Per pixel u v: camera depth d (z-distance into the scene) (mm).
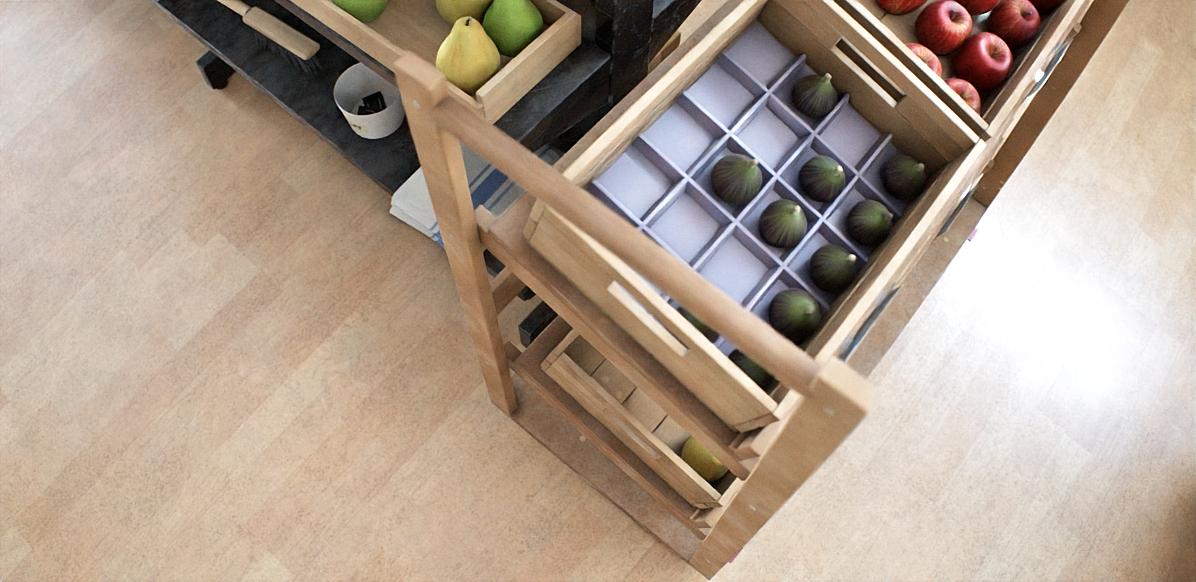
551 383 1221
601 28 1054
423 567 1437
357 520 1468
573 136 1391
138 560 1431
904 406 1547
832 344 811
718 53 969
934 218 943
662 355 865
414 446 1520
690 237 917
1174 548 1427
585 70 1072
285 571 1431
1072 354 1584
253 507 1474
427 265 1659
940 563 1433
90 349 1589
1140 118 1812
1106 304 1626
